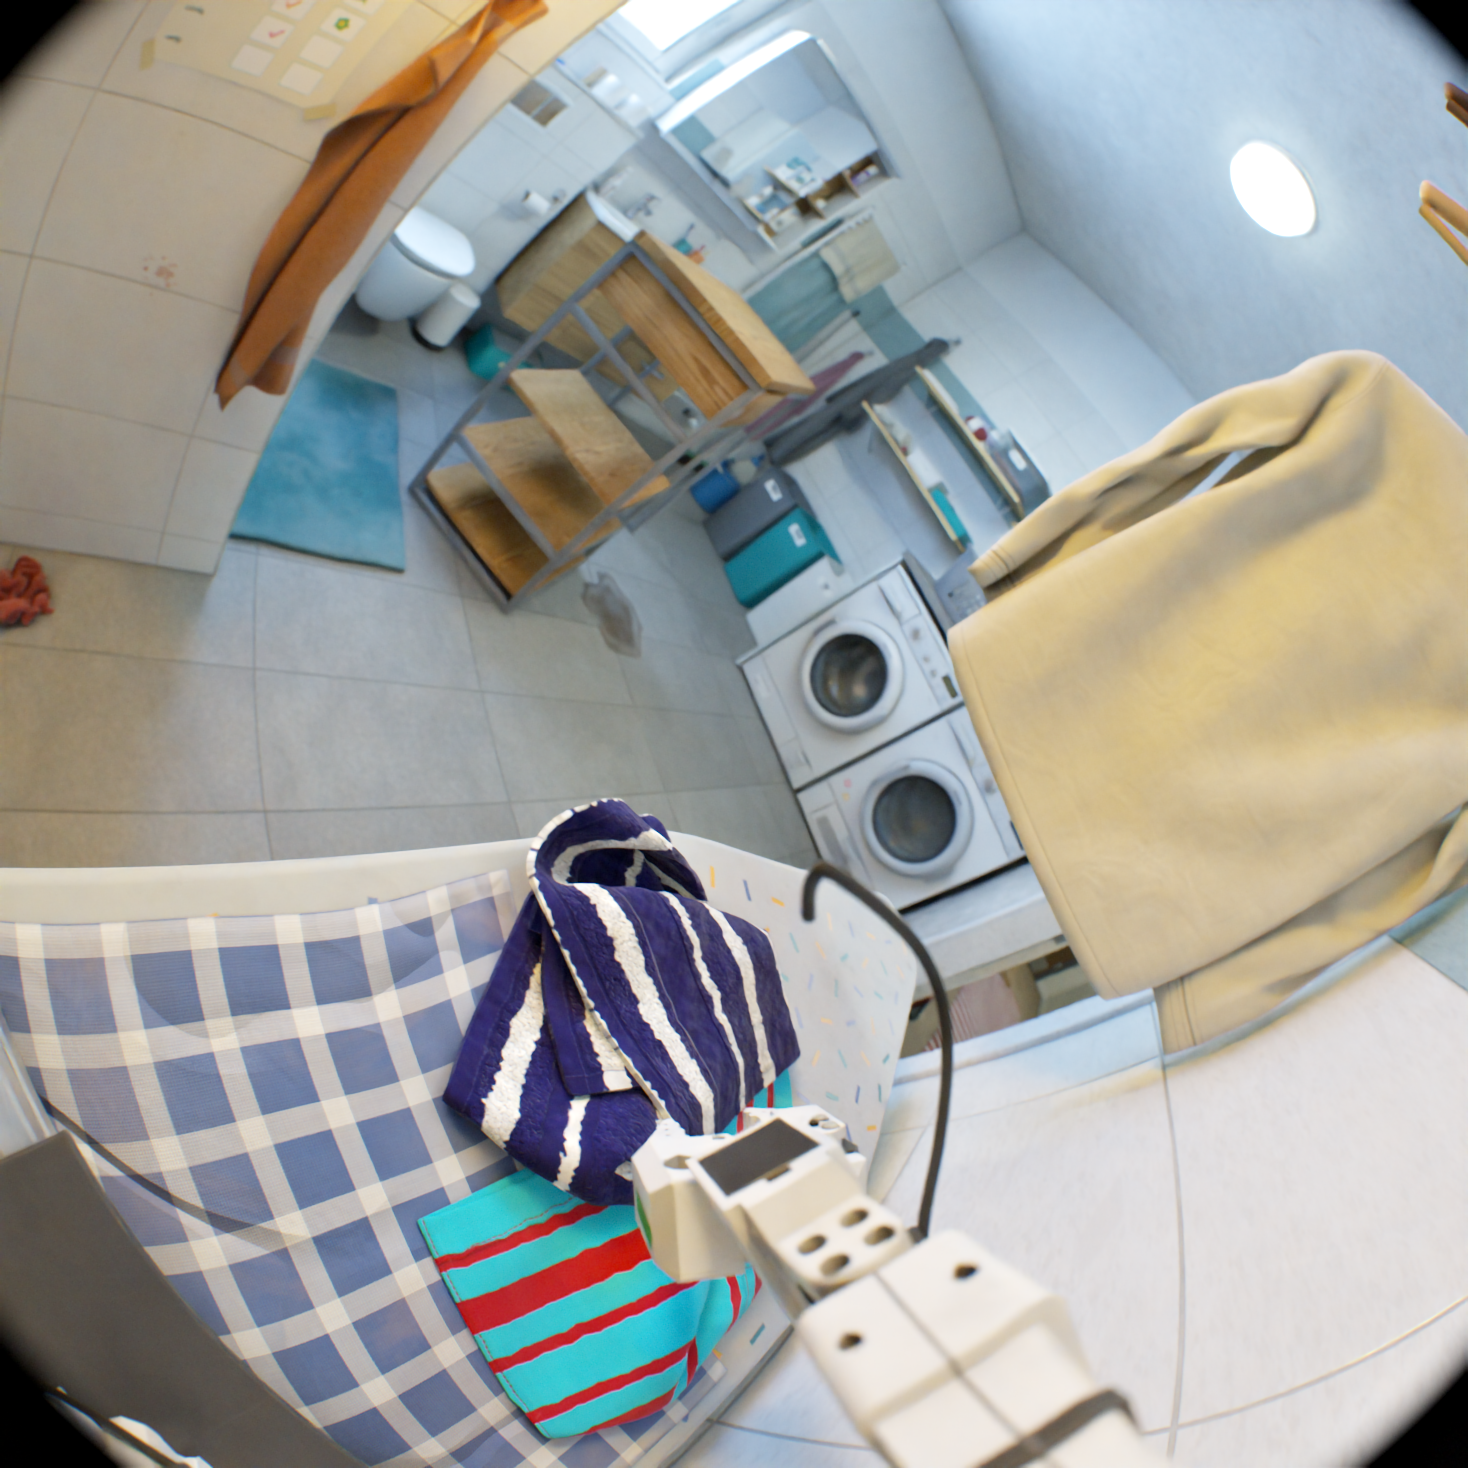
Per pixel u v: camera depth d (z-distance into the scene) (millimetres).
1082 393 2447
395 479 1470
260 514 1048
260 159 346
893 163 1860
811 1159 110
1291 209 686
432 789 1206
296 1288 97
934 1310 55
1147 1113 336
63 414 422
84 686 607
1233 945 352
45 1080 67
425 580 1449
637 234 1084
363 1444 63
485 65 388
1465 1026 138
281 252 438
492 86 422
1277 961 330
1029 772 472
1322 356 310
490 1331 135
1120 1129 338
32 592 519
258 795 861
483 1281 149
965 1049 656
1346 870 302
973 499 2758
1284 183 640
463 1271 147
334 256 477
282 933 173
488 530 1654
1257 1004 332
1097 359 2394
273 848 846
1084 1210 268
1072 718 461
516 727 1501
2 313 207
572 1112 213
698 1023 288
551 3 334
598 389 2887
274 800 886
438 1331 122
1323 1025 273
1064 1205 285
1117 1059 449
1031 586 470
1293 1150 188
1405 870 280
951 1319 51
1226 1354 90
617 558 2325
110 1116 82
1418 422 256
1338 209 569
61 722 551
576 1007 251
